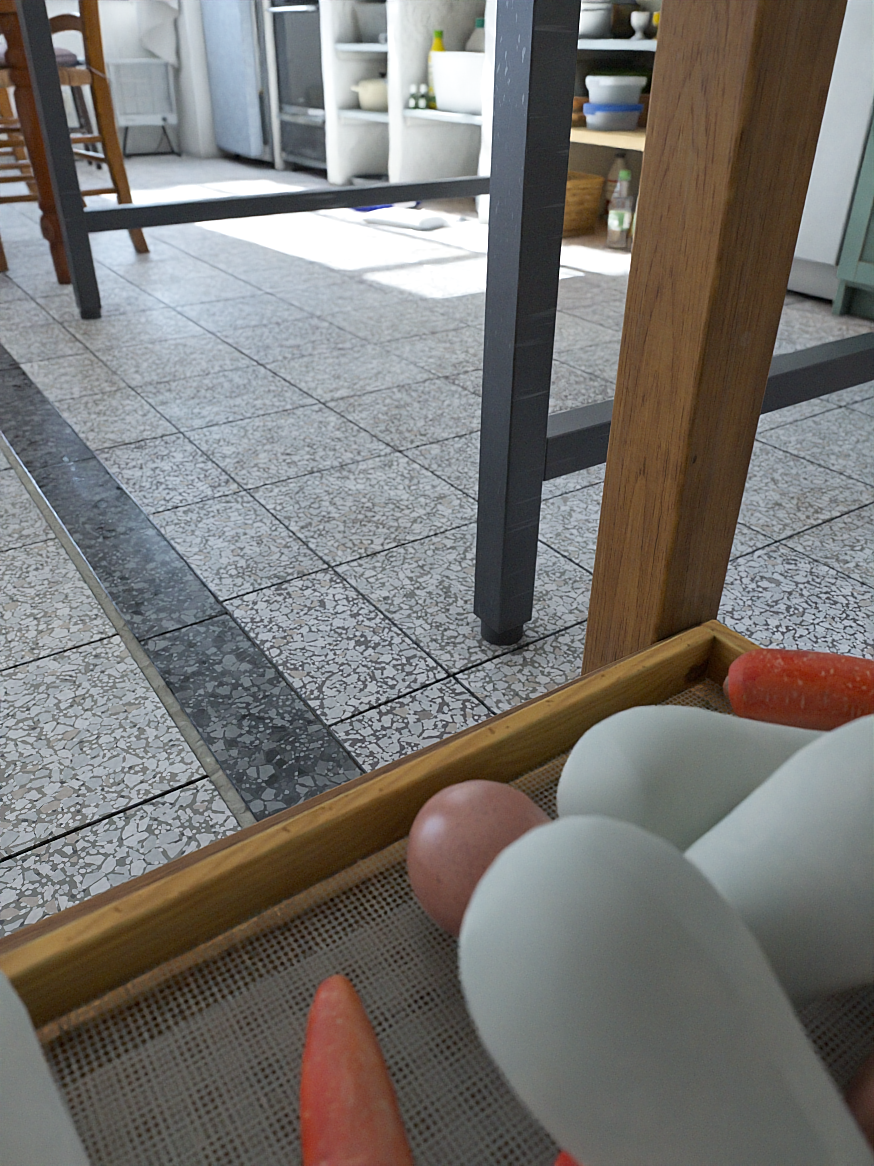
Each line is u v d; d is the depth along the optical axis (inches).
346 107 142.26
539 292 28.70
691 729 13.33
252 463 51.08
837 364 40.60
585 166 120.82
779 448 53.72
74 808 28.09
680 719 13.53
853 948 10.17
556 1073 8.14
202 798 28.52
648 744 13.01
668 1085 7.81
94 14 87.86
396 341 72.10
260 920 13.92
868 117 72.57
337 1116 10.26
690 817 12.57
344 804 14.51
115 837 27.09
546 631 36.79
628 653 25.87
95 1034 12.30
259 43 156.69
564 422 33.22
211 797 28.57
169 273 92.14
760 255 20.10
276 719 31.87
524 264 27.85
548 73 25.35
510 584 34.23
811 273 84.17
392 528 44.44
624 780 12.79
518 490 32.19
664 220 20.34
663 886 8.69
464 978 9.20
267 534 43.76
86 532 43.77
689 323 20.59
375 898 15.80
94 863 26.23
